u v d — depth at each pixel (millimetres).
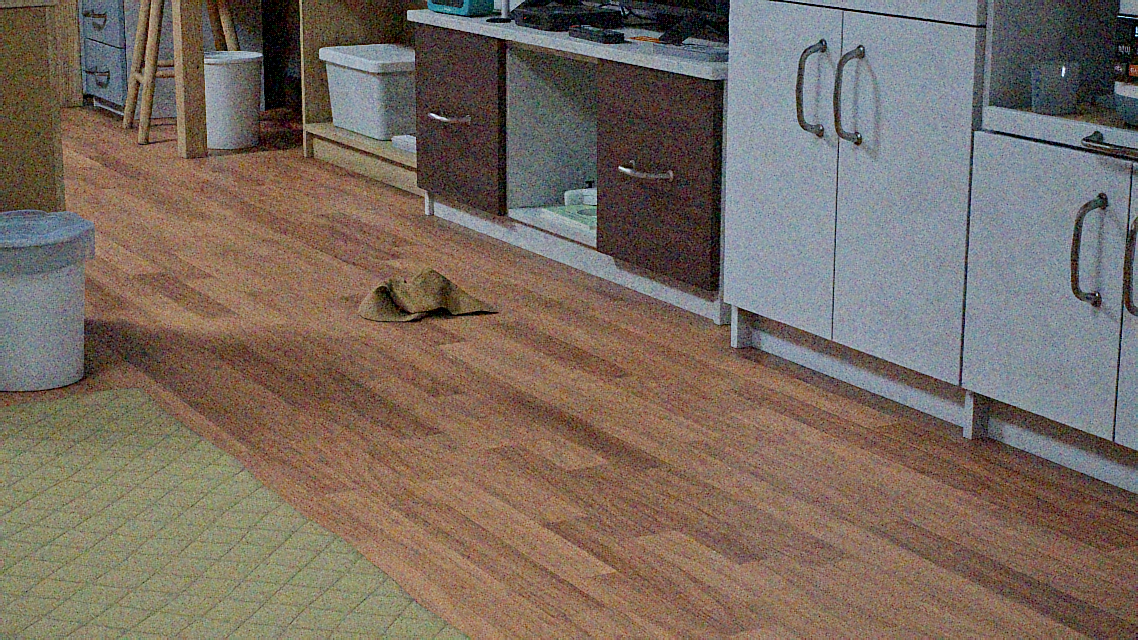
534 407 3055
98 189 4844
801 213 3164
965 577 2373
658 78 3599
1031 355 2743
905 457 2820
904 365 2984
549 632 2210
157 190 4833
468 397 3108
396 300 3601
